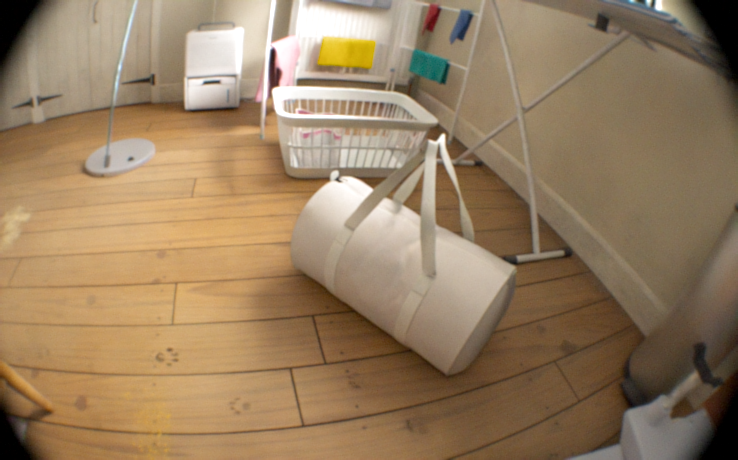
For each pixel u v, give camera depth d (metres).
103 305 0.697
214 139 1.496
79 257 0.795
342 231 0.726
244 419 0.577
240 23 1.748
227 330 0.734
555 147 1.271
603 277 1.067
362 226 0.721
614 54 0.897
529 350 0.804
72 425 0.441
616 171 0.998
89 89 1.628
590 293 1.014
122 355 0.611
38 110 1.519
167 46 1.678
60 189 1.030
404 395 0.676
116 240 0.883
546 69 1.238
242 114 1.790
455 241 0.696
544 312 0.920
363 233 0.714
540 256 1.100
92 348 0.598
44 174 1.095
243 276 0.873
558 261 1.132
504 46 1.117
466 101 1.828
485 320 0.600
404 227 0.711
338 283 0.753
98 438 0.446
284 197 1.188
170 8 1.533
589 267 1.131
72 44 1.389
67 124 1.545
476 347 0.621
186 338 0.692
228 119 1.712
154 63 1.713
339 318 0.818
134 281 0.782
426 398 0.675
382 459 0.556
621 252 1.001
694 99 0.640
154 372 0.605
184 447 0.498
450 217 1.243
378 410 0.641
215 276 0.855
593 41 0.969
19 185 1.001
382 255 0.687
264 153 1.435
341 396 0.656
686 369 0.537
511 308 0.919
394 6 1.840
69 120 1.597
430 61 1.766
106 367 0.575
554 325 0.883
